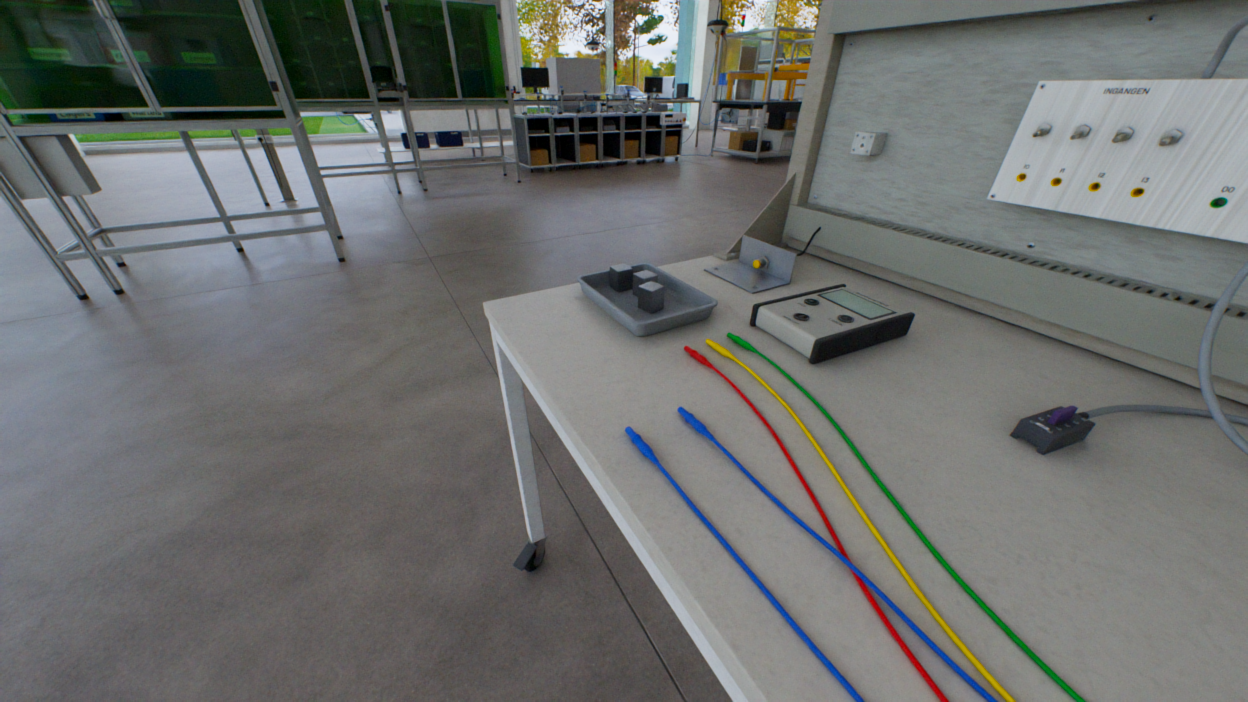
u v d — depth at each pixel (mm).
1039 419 448
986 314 702
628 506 382
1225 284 509
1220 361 494
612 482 405
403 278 2838
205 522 1238
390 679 910
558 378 550
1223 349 490
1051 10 540
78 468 1411
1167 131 488
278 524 1233
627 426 472
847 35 797
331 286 2718
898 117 762
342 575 1105
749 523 367
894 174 793
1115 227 573
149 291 2642
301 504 1293
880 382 545
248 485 1354
